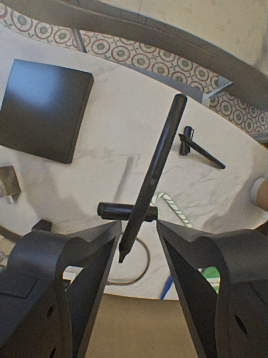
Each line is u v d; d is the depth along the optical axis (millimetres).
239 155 203
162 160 70
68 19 142
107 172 183
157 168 70
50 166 173
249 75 169
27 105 139
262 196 190
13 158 164
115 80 162
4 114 136
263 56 148
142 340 165
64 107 146
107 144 176
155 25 135
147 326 188
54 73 136
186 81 922
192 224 215
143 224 204
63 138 152
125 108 171
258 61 148
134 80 165
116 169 184
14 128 142
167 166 191
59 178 177
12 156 163
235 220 227
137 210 72
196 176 200
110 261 66
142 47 840
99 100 165
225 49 141
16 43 135
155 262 221
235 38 139
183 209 207
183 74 909
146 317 205
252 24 138
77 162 176
